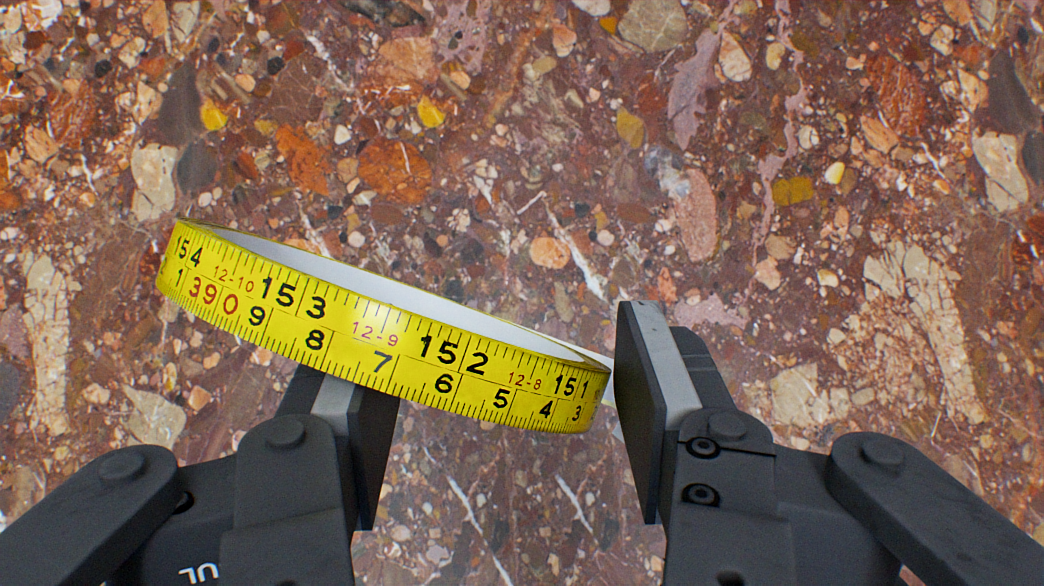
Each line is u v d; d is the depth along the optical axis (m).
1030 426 0.375
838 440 0.095
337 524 0.074
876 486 0.087
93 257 0.396
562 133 0.412
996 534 0.080
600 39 0.426
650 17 0.429
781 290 0.392
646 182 0.406
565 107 0.416
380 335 0.106
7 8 0.431
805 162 0.409
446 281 0.393
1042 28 0.428
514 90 0.418
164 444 0.373
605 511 0.366
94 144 0.411
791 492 0.093
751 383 0.380
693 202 0.403
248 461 0.091
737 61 0.423
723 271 0.394
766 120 0.414
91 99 0.417
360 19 0.429
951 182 0.406
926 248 0.397
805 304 0.390
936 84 0.420
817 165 0.408
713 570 0.069
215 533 0.090
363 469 0.106
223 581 0.068
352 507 0.105
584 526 0.364
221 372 0.381
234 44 0.425
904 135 0.412
